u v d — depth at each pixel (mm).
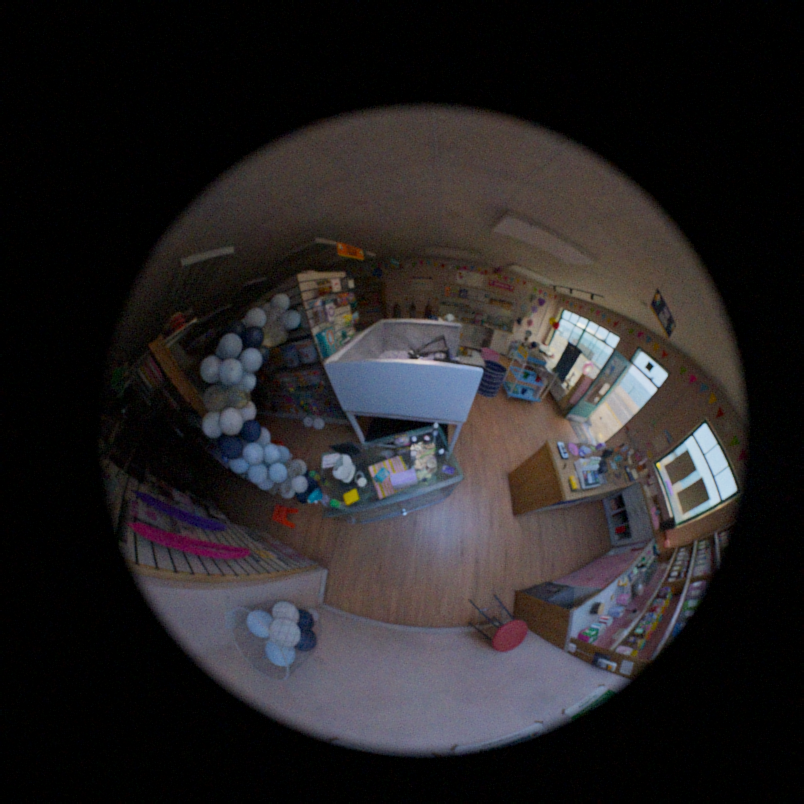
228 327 383
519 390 3005
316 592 776
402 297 3833
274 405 2116
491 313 3898
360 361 979
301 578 676
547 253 828
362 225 779
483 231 889
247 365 599
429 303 3956
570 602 441
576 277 1011
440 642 519
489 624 701
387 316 4393
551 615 379
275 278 1525
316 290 920
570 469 990
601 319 1537
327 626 464
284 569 590
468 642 485
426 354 1502
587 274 704
